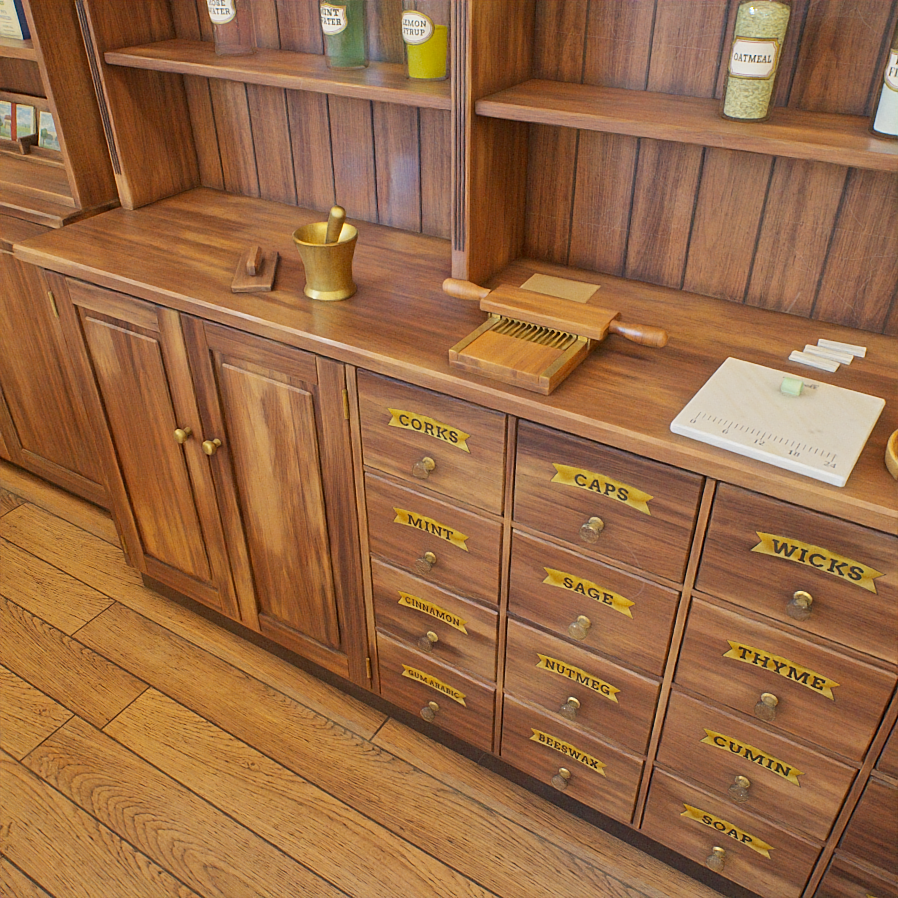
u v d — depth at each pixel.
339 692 1.795
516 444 1.150
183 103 1.699
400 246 1.501
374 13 1.387
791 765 1.161
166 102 1.663
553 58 1.265
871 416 0.996
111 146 1.606
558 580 1.227
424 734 1.700
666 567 1.106
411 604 1.452
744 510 0.999
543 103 1.152
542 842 1.514
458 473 1.230
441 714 1.574
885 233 1.140
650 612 1.161
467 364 1.113
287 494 1.495
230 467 1.549
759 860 1.294
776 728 1.144
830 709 1.076
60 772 1.637
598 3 1.193
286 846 1.510
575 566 1.195
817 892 1.261
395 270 1.410
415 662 1.535
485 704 1.481
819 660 1.048
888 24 1.024
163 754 1.670
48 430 2.135
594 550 1.163
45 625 1.960
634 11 1.172
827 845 1.201
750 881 1.330
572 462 1.104
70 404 2.007
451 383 1.110
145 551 1.922
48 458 2.227
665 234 1.306
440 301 1.306
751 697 1.138
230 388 1.431
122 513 1.870
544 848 1.505
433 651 1.487
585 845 1.509
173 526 1.779
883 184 1.113
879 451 0.961
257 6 1.504
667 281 1.343
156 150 1.677
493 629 1.366
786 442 0.952
